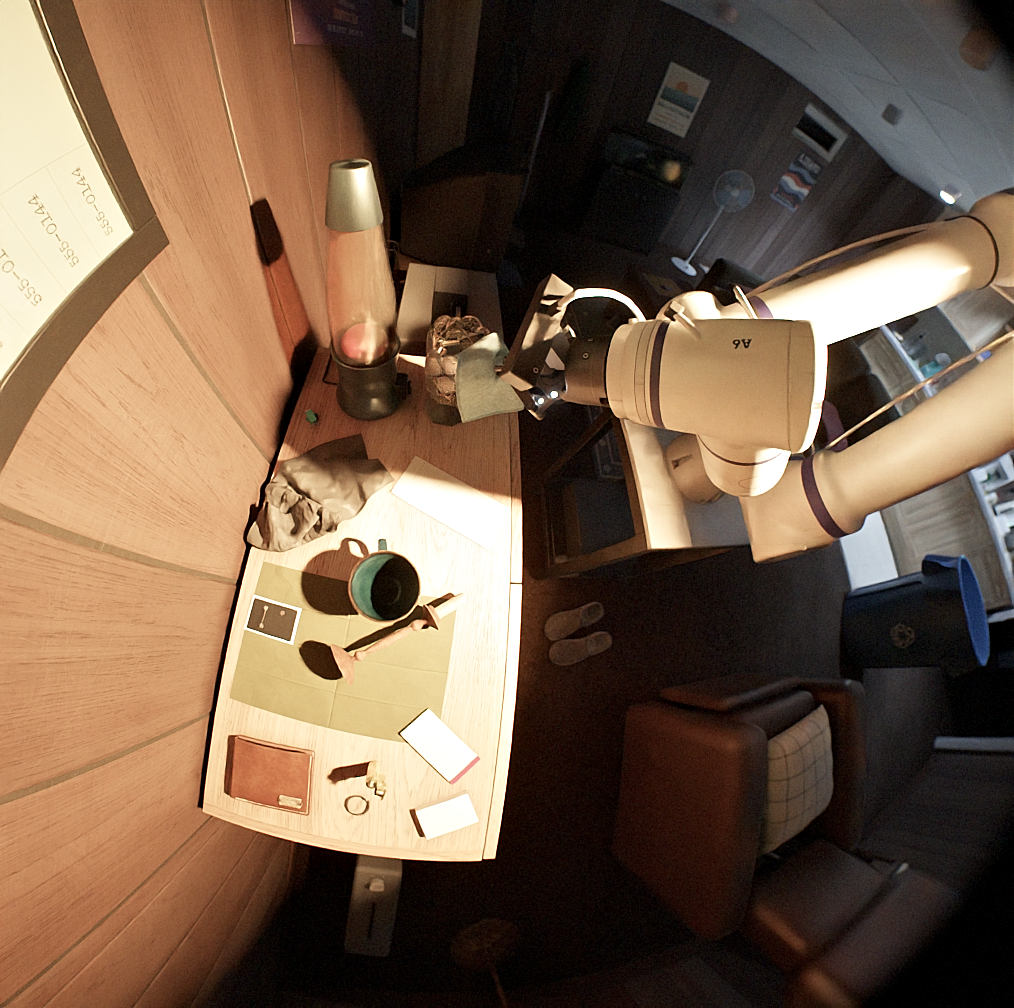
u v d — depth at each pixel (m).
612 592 1.161
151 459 0.255
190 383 0.299
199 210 0.245
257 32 0.197
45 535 0.146
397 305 1.170
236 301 0.354
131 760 0.187
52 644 0.140
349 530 0.473
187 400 0.299
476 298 1.006
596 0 1.047
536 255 2.359
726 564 1.202
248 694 0.351
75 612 0.165
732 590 1.137
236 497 0.426
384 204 1.099
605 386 0.270
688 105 1.506
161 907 0.134
